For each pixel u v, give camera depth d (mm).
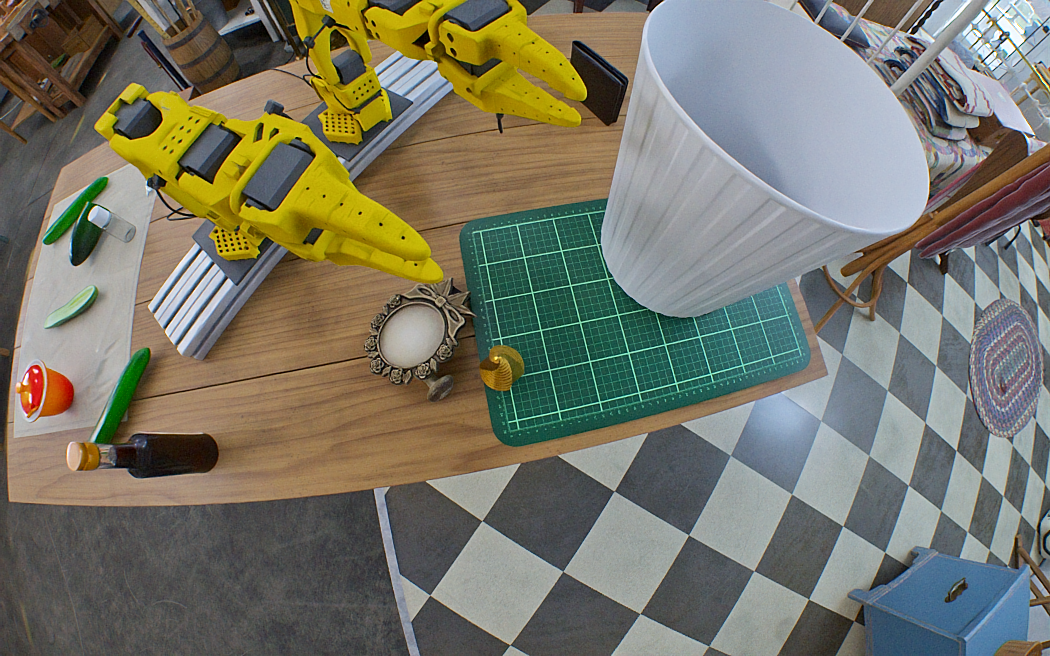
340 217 129
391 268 169
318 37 295
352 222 129
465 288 455
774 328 447
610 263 440
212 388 408
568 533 1045
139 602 866
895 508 1045
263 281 452
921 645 603
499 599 981
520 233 475
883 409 1161
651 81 206
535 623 961
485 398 418
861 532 1026
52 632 725
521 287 454
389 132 505
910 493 1060
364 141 464
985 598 544
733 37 281
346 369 422
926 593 734
